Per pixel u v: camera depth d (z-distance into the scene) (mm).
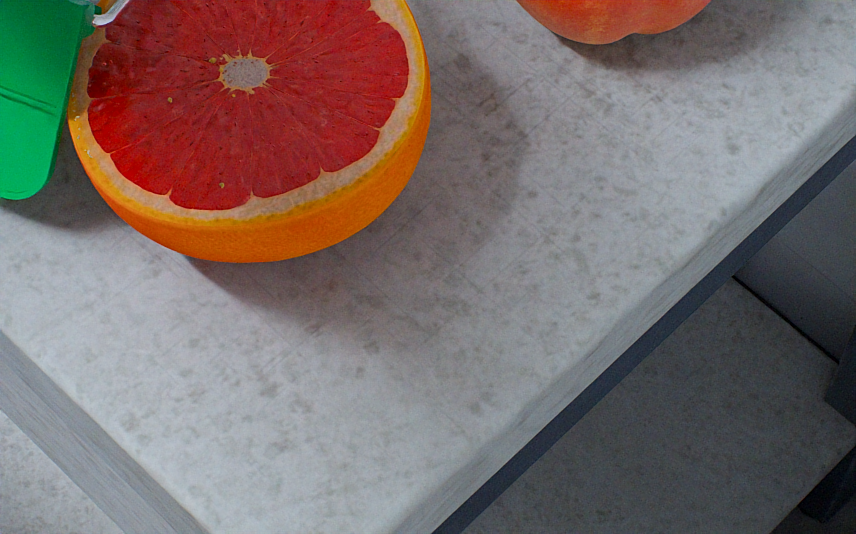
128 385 629
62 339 636
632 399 1449
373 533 609
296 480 616
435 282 650
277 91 619
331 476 617
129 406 626
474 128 679
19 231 654
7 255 650
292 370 634
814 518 1594
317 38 626
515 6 703
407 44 621
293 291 647
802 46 699
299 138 609
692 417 1443
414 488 616
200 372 632
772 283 1544
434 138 676
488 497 809
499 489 814
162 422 624
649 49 696
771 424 1443
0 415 1428
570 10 654
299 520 610
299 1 634
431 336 641
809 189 876
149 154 613
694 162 675
